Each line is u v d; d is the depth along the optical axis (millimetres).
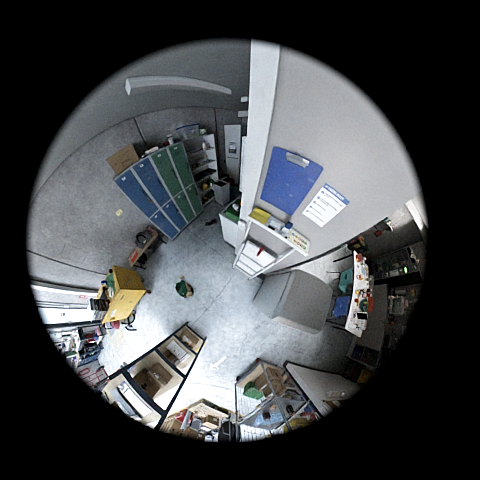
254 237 938
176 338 767
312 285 702
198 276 1733
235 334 1195
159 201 1276
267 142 248
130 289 984
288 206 433
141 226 1519
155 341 1000
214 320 1338
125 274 1114
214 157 1713
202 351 1011
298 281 746
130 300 1017
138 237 1557
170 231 1862
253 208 643
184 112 680
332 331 804
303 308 611
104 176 490
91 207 494
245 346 1058
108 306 602
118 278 886
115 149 409
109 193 680
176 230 2008
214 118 1098
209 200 2570
